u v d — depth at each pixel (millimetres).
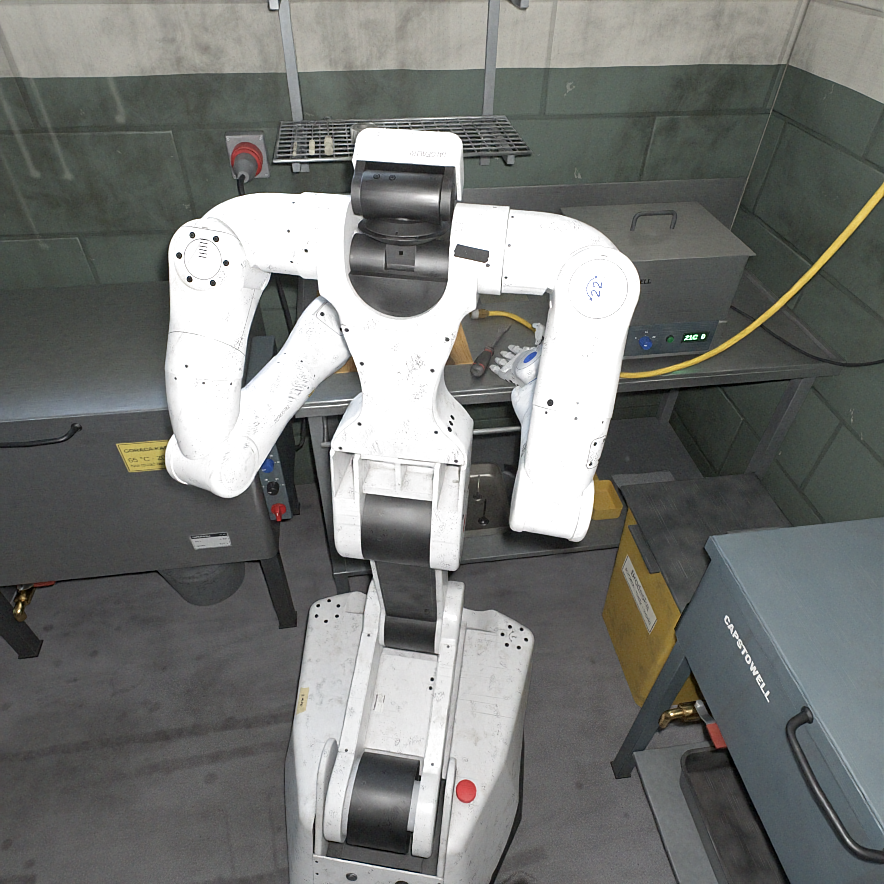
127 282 1704
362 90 1469
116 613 1916
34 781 1563
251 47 1382
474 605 1952
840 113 1408
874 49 1305
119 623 1890
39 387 1298
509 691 1360
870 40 1313
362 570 1756
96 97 1405
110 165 1502
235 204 742
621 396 2247
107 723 1671
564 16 1425
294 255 737
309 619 1491
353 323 778
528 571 2049
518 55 1466
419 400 830
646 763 1447
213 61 1390
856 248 1395
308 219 721
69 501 1397
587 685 1765
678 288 1305
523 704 1416
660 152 1667
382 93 1479
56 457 1308
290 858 1310
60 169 1493
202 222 734
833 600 914
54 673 1772
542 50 1466
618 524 1891
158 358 1379
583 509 740
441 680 1240
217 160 1529
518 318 1547
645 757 1457
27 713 1688
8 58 1336
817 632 875
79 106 1412
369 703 1288
